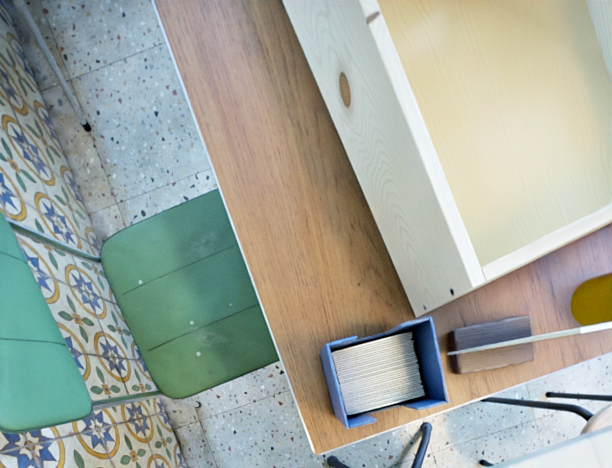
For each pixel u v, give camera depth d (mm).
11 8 1020
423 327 340
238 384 1174
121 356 1011
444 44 368
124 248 690
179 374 724
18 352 418
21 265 472
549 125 378
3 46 931
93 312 938
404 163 294
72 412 474
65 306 823
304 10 338
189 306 703
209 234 682
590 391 1175
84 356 832
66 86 921
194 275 694
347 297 418
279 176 399
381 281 415
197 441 1201
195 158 1076
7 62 925
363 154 358
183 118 1060
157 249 687
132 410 972
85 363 827
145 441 986
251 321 705
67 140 1069
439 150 382
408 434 1197
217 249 686
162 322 707
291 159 397
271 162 397
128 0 1017
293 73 385
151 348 718
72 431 707
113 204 1095
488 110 376
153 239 687
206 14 377
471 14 364
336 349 402
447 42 367
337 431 441
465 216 392
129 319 713
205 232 682
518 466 452
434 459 1209
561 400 1179
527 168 384
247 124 392
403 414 438
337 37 304
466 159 383
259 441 1201
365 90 300
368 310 420
